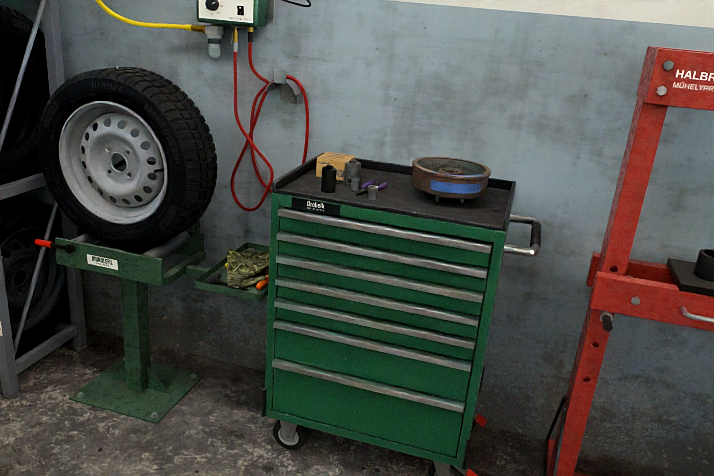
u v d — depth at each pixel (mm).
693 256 1993
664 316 1695
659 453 2243
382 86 2102
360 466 2141
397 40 2040
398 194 1901
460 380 1849
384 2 2013
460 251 1718
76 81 1981
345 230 1798
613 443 2282
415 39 2022
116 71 1957
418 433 1952
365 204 1755
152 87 1957
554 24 1892
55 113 2036
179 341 2715
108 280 2719
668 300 1678
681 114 1872
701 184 1918
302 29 2118
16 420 2221
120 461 2073
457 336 1803
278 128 2260
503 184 2050
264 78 2185
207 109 2317
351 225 1763
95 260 2134
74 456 2077
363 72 2106
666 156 1921
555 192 2052
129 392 2412
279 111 2237
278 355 2010
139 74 1988
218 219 2457
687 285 1649
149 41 2295
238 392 2482
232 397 2448
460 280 1746
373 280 1800
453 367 1816
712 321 1615
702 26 1784
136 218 2107
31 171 2312
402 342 1863
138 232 2096
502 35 1944
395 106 2112
